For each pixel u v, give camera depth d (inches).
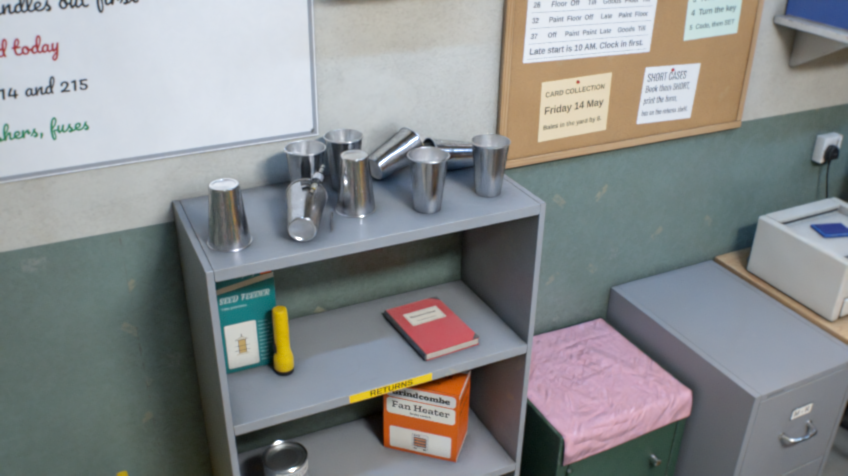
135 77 61.76
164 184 66.67
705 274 99.69
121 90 61.70
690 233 99.20
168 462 78.88
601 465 83.33
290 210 61.20
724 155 95.92
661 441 86.49
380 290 81.47
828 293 88.63
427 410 79.56
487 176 67.94
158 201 67.06
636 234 94.84
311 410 66.60
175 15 61.13
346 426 86.28
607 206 90.71
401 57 71.42
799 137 100.93
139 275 69.11
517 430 79.97
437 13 71.13
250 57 65.18
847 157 107.44
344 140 70.13
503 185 71.47
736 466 82.11
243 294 67.18
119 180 64.81
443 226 64.51
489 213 66.29
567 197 87.40
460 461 81.78
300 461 74.46
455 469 80.73
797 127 99.92
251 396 67.24
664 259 99.07
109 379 72.06
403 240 63.35
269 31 64.96
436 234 64.55
